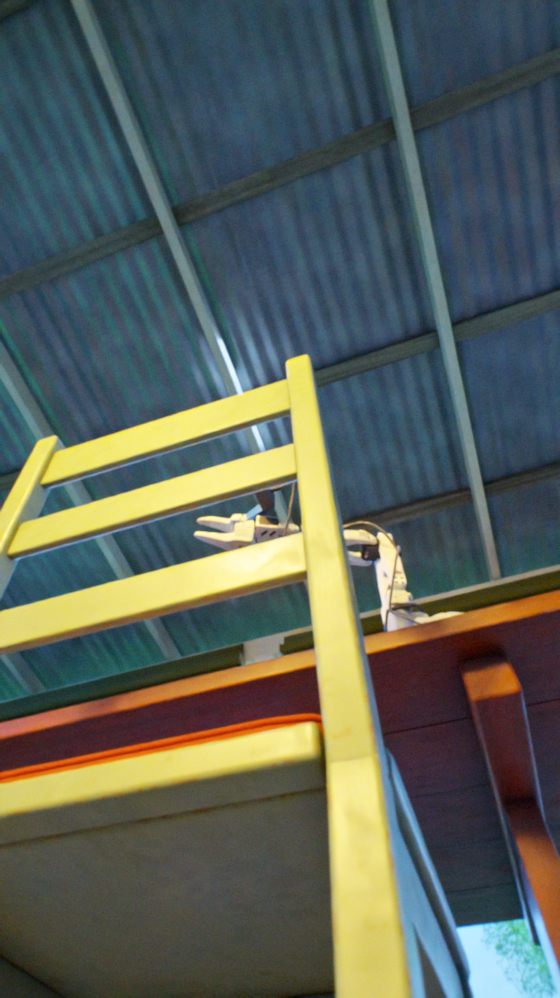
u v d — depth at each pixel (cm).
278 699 73.5
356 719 34.5
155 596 50.2
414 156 190.0
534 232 212.0
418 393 242.3
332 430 252.7
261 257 218.4
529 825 72.2
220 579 49.1
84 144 203.4
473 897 104.1
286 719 40.4
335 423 250.1
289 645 273.2
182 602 48.7
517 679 64.9
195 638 313.9
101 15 185.7
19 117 199.1
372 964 23.7
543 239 212.1
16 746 79.5
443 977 39.3
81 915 45.4
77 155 204.1
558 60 183.4
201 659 292.4
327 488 52.1
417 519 272.7
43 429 245.5
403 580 83.9
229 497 59.1
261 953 49.3
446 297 223.9
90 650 321.9
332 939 47.6
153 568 292.1
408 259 217.2
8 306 231.3
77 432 257.4
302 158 199.0
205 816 37.2
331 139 199.1
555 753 79.5
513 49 186.3
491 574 272.1
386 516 267.9
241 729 40.8
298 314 228.2
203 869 41.0
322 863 40.4
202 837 38.5
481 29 184.0
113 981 53.2
